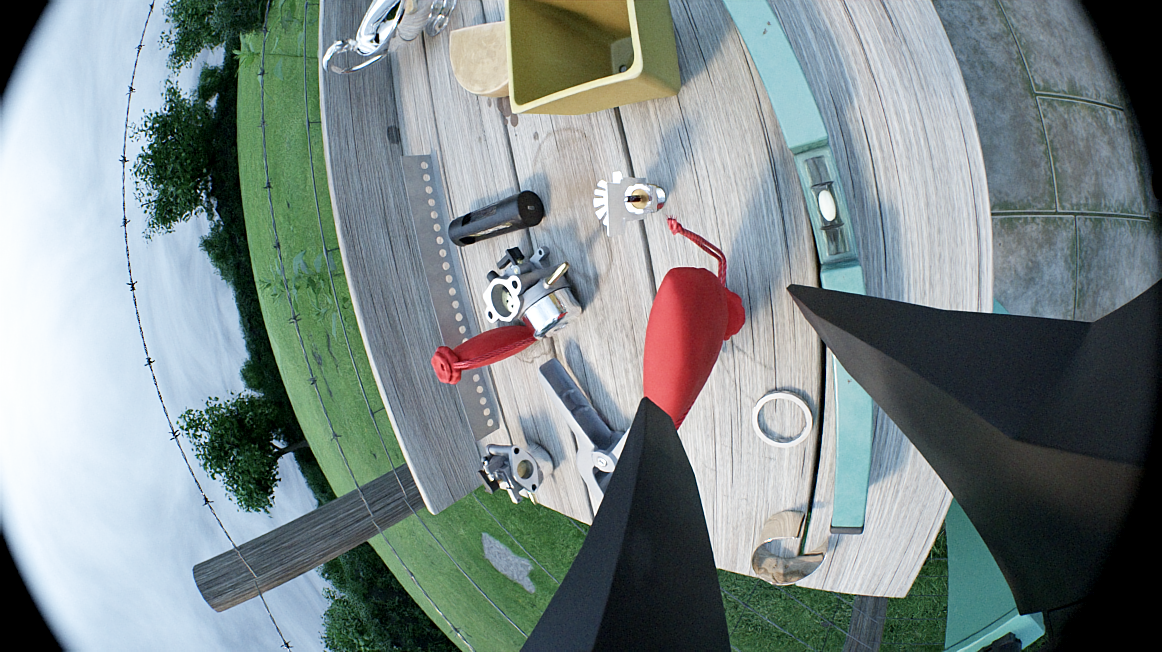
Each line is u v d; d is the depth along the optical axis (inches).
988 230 4.15
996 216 17.12
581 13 7.59
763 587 44.59
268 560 16.87
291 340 360.14
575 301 11.67
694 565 2.21
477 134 13.55
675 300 6.00
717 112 7.77
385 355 17.13
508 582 113.57
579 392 13.12
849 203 6.40
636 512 2.16
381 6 12.11
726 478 10.44
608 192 7.45
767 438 9.00
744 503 10.17
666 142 8.91
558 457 15.91
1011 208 15.48
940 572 22.13
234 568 14.79
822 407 9.60
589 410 13.10
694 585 2.08
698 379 6.73
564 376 13.35
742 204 8.13
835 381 6.06
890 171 5.53
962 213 4.55
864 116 5.52
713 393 10.08
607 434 12.92
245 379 1073.36
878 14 4.23
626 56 8.58
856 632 20.39
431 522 153.55
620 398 12.50
